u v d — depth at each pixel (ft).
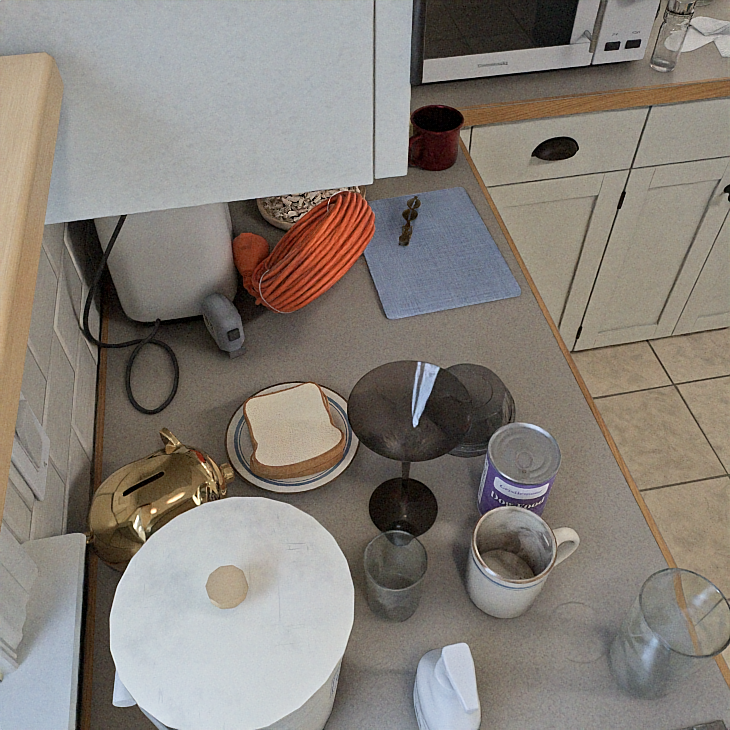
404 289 3.460
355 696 2.289
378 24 1.155
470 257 3.606
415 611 2.465
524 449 2.462
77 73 1.115
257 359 3.202
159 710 1.637
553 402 3.038
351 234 3.022
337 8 1.118
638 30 4.656
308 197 3.741
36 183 0.868
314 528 1.927
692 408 6.742
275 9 1.101
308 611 1.764
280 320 3.355
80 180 1.252
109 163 1.239
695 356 7.159
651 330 6.747
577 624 2.433
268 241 3.719
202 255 3.071
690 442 6.499
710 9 5.408
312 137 1.277
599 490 2.765
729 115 5.042
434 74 4.609
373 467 2.837
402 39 1.181
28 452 2.106
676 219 5.748
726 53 4.955
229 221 3.475
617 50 4.735
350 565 2.574
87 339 3.073
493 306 3.406
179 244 3.000
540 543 2.397
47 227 2.735
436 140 3.938
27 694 1.780
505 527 2.457
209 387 3.101
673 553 5.810
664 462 6.366
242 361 3.195
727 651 5.307
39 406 2.335
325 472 2.764
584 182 5.242
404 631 2.421
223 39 1.119
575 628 2.424
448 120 4.104
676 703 2.270
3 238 0.776
